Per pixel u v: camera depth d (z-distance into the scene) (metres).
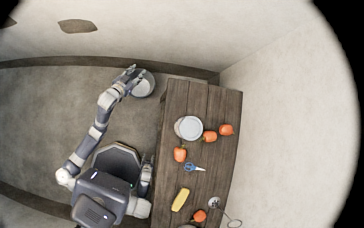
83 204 0.581
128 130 1.834
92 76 1.763
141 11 0.735
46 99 1.697
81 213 0.556
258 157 0.893
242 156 1.068
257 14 0.588
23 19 0.617
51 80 1.696
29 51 1.156
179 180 1.096
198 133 0.961
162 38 1.041
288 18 0.519
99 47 1.231
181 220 1.109
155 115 1.864
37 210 1.379
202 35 0.929
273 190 0.709
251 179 0.921
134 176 1.598
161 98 1.717
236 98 1.128
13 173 1.640
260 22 0.643
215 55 1.195
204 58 1.292
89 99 1.769
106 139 1.807
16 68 1.601
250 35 0.797
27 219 1.138
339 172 0.345
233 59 1.197
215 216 1.141
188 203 1.110
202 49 1.131
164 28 0.904
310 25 0.460
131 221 1.736
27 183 1.677
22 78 1.628
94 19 0.799
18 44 0.950
